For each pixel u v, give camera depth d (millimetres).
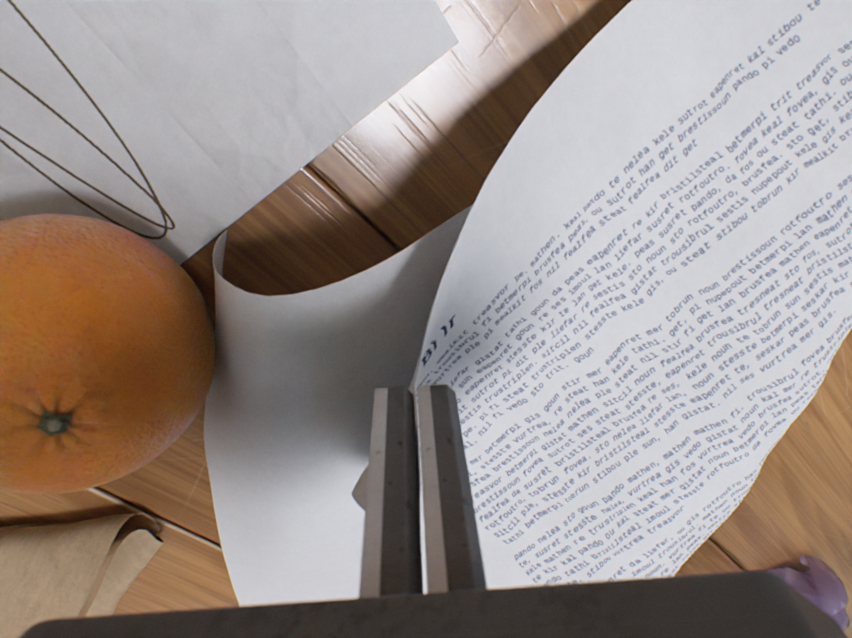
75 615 204
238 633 62
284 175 174
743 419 190
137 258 139
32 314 116
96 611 230
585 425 194
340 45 160
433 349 154
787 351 183
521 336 179
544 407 192
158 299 137
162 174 168
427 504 92
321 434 172
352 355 155
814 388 191
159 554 242
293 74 161
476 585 78
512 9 165
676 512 200
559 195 160
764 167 172
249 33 155
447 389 123
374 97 168
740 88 166
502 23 166
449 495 93
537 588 65
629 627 61
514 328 176
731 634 60
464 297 151
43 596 205
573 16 169
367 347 157
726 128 169
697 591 64
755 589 64
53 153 160
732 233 176
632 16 154
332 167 177
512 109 179
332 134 171
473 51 169
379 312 153
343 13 156
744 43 164
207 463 221
